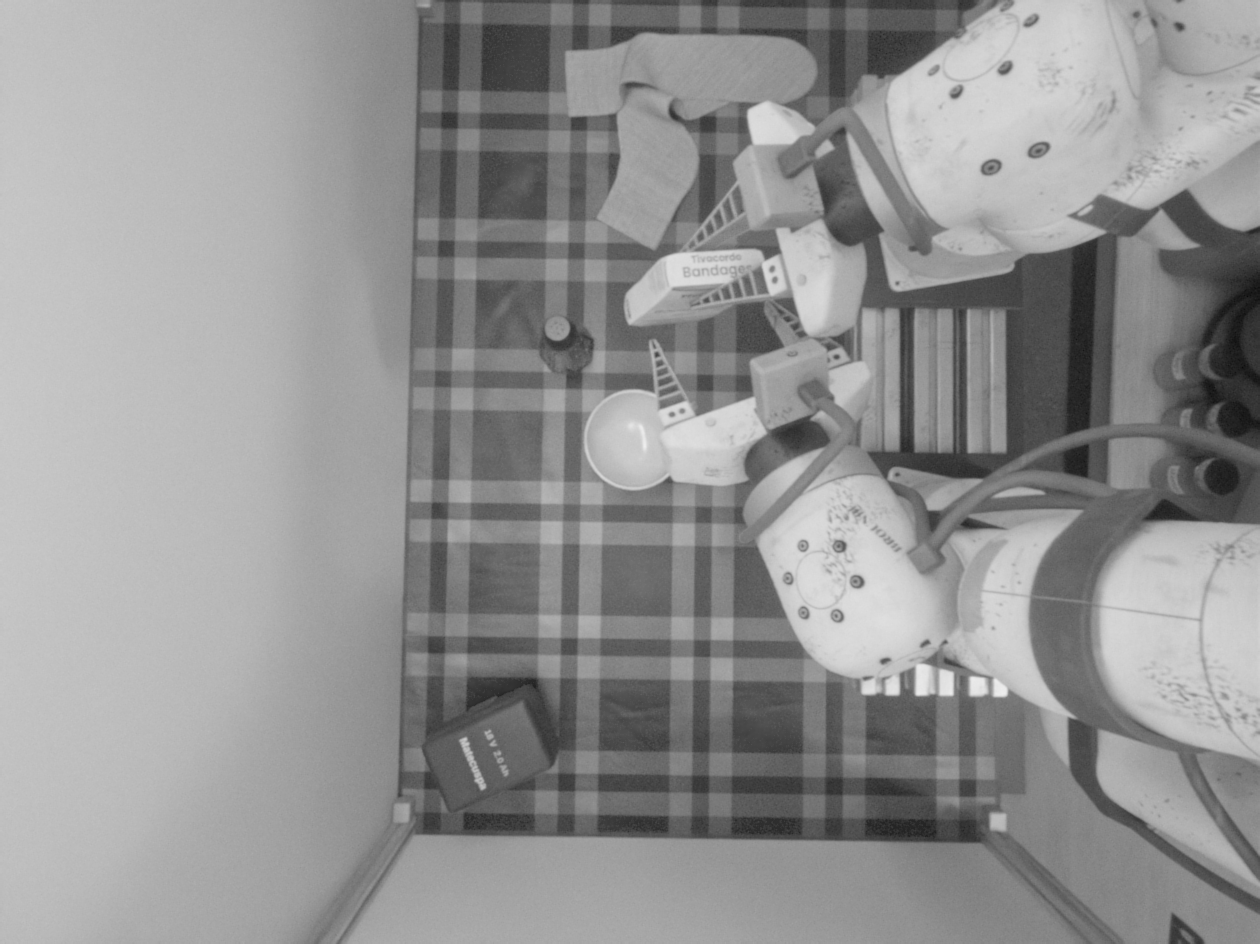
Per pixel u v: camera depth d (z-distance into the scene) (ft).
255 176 1.398
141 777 1.098
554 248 2.376
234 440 1.338
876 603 0.972
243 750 1.386
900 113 0.985
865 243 2.225
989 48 0.895
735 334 2.367
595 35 2.404
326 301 1.725
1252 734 0.674
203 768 1.257
